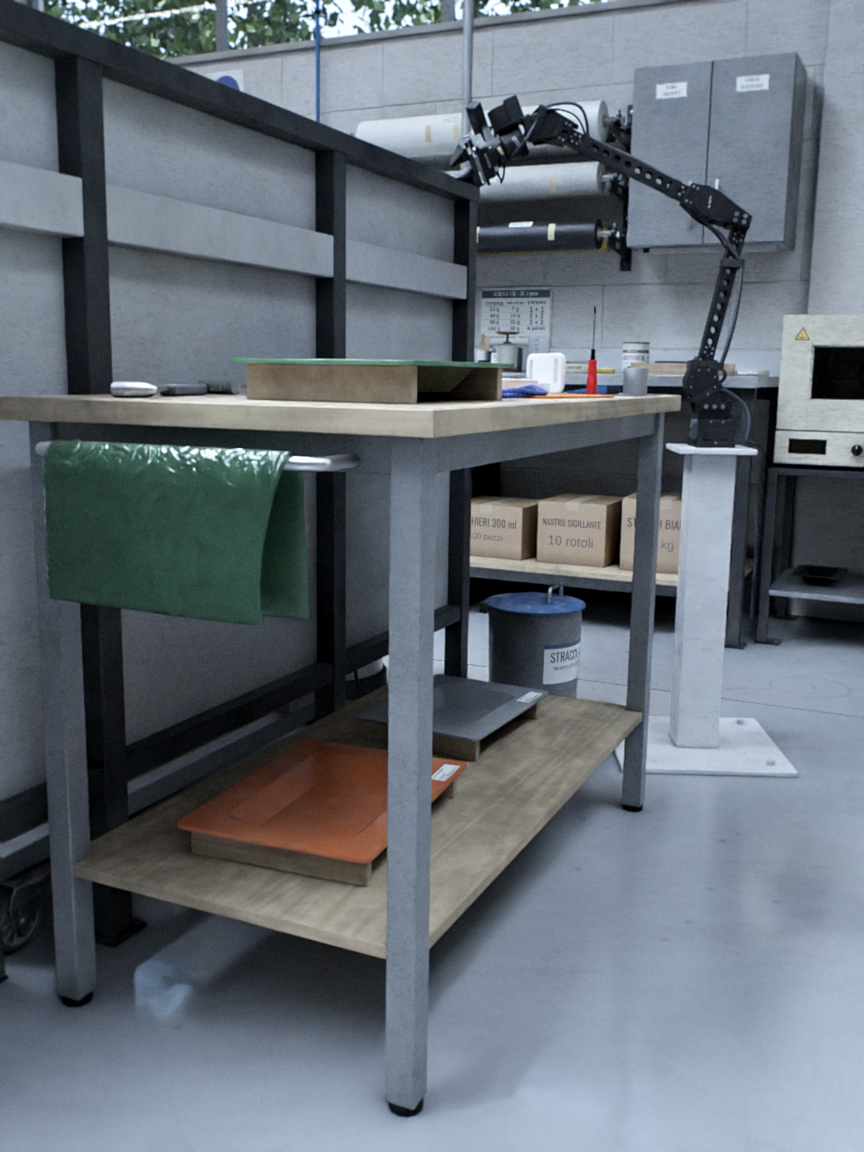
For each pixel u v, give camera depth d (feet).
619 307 14.349
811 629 13.112
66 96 5.033
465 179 8.228
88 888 5.120
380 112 15.343
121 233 5.340
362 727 7.018
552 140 8.051
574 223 13.514
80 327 5.205
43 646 4.865
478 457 4.472
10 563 5.064
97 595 4.272
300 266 6.798
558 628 8.566
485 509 13.639
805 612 13.755
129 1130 4.322
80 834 5.038
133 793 6.323
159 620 6.077
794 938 5.882
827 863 6.798
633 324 14.307
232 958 5.601
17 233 4.927
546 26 14.185
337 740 6.764
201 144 6.036
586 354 14.558
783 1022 5.113
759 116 12.397
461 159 8.143
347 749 6.102
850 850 6.990
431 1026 5.044
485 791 5.976
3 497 4.991
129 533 4.156
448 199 8.928
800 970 5.565
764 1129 4.382
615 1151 4.246
